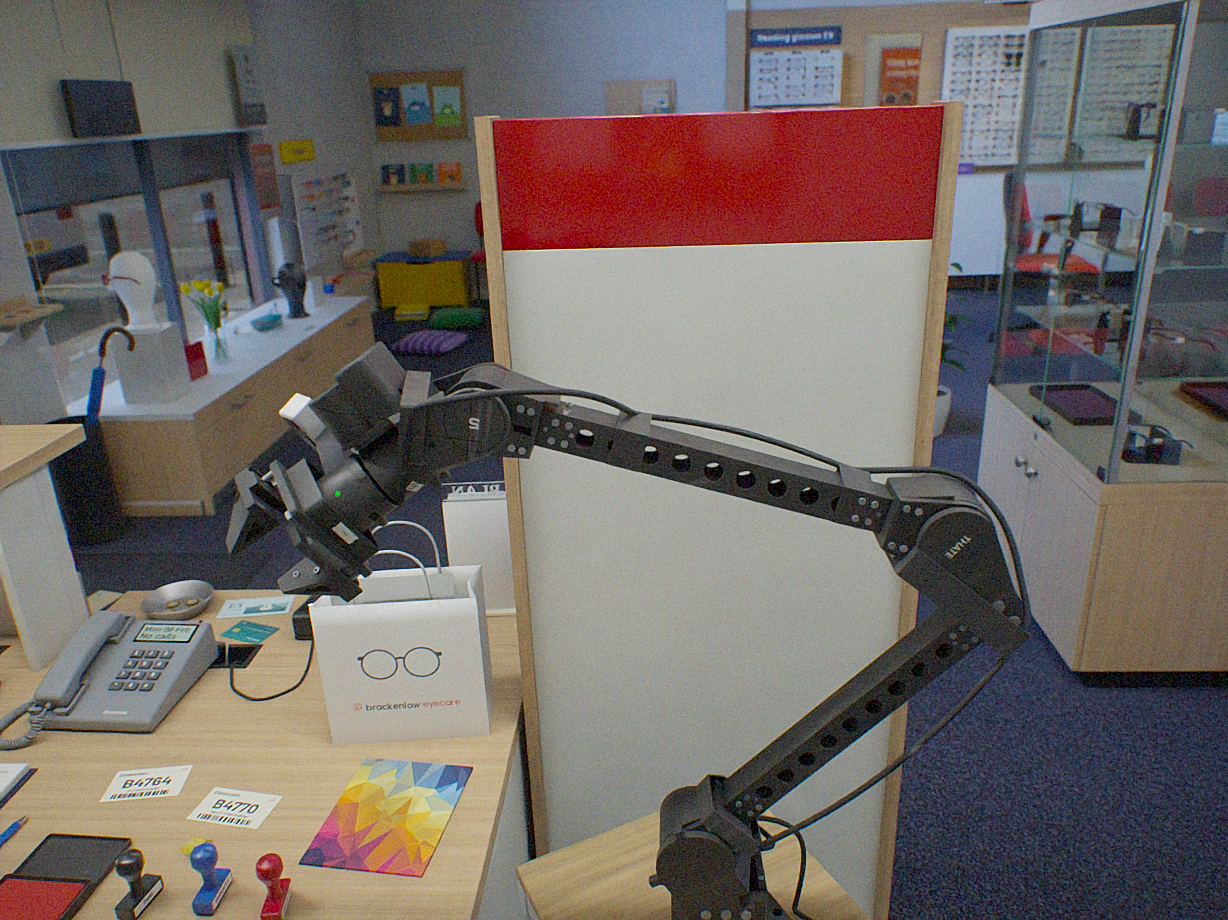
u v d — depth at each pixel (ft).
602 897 3.387
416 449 2.387
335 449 2.664
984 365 18.521
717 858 2.847
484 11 23.878
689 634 4.216
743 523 4.004
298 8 20.430
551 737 4.455
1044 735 7.921
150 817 3.890
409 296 25.263
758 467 2.467
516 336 3.748
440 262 24.892
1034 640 9.282
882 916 4.721
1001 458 10.136
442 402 2.284
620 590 4.149
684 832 2.839
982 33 23.162
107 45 13.304
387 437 2.503
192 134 15.616
